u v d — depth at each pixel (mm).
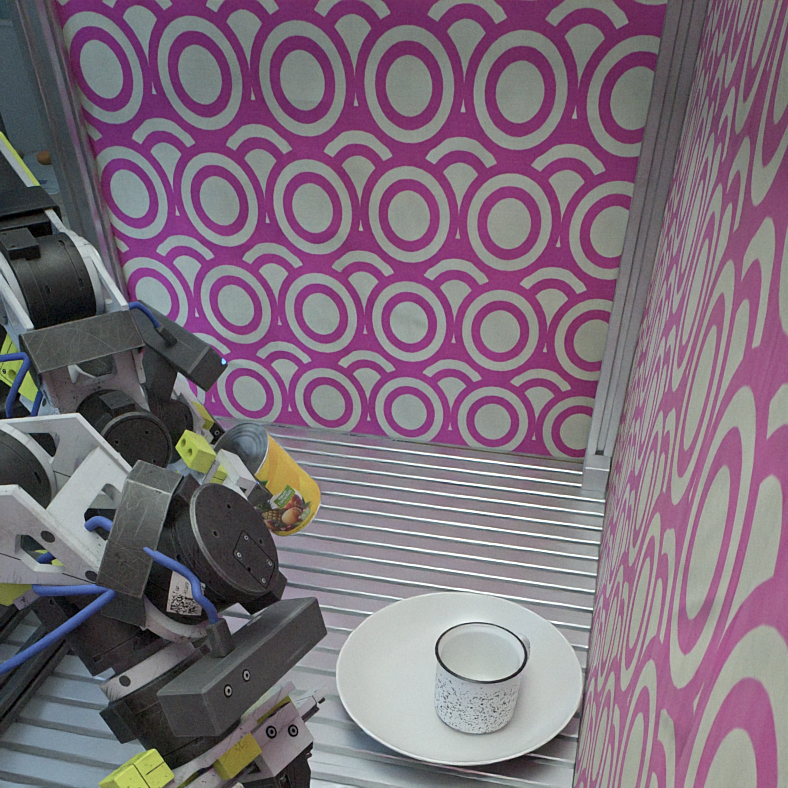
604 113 872
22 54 921
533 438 1168
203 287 1113
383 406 1184
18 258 545
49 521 357
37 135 4058
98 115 985
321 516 1071
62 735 794
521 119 892
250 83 925
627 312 986
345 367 1153
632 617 487
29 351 541
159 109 965
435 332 1087
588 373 1081
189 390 772
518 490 1124
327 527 1053
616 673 526
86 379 597
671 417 463
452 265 1020
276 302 1106
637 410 769
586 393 1102
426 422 1187
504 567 996
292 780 501
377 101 910
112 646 423
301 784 509
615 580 675
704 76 656
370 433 1222
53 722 808
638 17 809
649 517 488
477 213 970
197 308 1138
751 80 371
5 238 540
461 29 847
